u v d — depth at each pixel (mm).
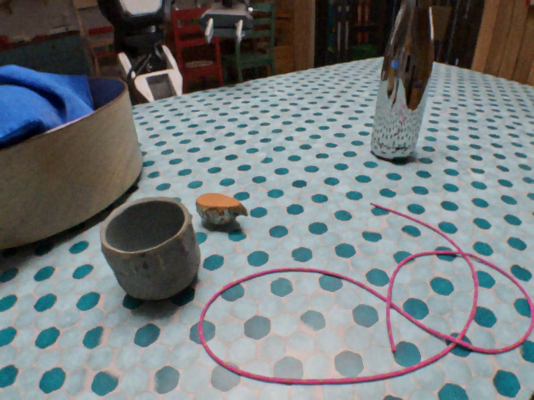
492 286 260
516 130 548
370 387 198
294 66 3669
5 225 285
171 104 728
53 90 378
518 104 679
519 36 1672
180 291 266
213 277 285
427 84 387
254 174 439
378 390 196
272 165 459
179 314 253
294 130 567
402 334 230
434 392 191
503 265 279
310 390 199
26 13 2811
